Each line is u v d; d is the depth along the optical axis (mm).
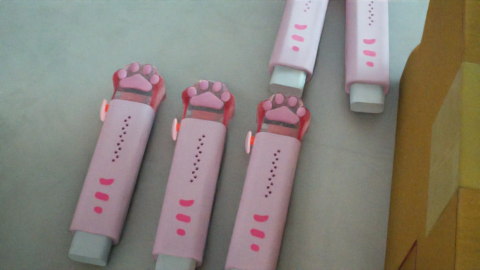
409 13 438
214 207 371
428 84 315
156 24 427
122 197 356
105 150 367
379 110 396
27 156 381
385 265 355
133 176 365
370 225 370
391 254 342
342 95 408
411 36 430
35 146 384
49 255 355
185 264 342
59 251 356
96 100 400
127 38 421
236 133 393
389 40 428
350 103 395
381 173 384
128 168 363
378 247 364
